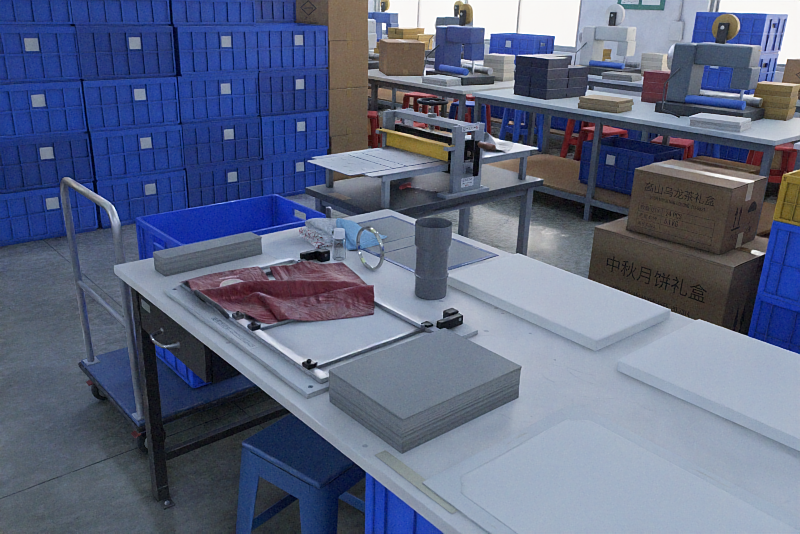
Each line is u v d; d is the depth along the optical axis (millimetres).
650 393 1471
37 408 2783
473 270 2027
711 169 2968
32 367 3075
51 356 3168
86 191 2334
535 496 1151
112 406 2808
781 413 1369
